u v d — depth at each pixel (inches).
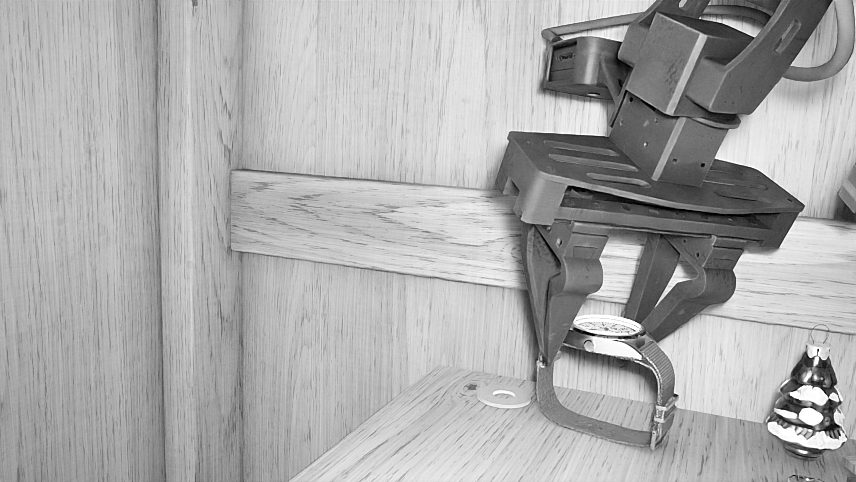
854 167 10.67
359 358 23.87
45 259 19.31
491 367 22.06
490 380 17.72
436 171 21.83
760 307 18.08
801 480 13.18
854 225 17.01
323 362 24.45
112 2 20.42
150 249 22.89
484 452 13.87
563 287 12.63
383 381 23.64
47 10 18.52
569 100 19.97
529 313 21.33
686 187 12.80
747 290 18.14
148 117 22.20
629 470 13.38
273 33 23.36
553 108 20.18
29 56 18.20
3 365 18.46
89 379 21.15
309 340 24.55
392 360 23.39
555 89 15.97
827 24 17.28
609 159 12.99
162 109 22.21
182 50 21.59
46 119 18.87
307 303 24.36
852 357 18.12
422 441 14.22
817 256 17.40
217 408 24.66
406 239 21.68
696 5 12.52
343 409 24.41
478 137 21.16
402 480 12.66
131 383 22.74
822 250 17.34
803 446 13.61
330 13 22.45
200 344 23.48
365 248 22.28
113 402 22.12
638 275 15.37
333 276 23.80
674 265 15.29
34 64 18.36
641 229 13.00
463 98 21.16
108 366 21.78
